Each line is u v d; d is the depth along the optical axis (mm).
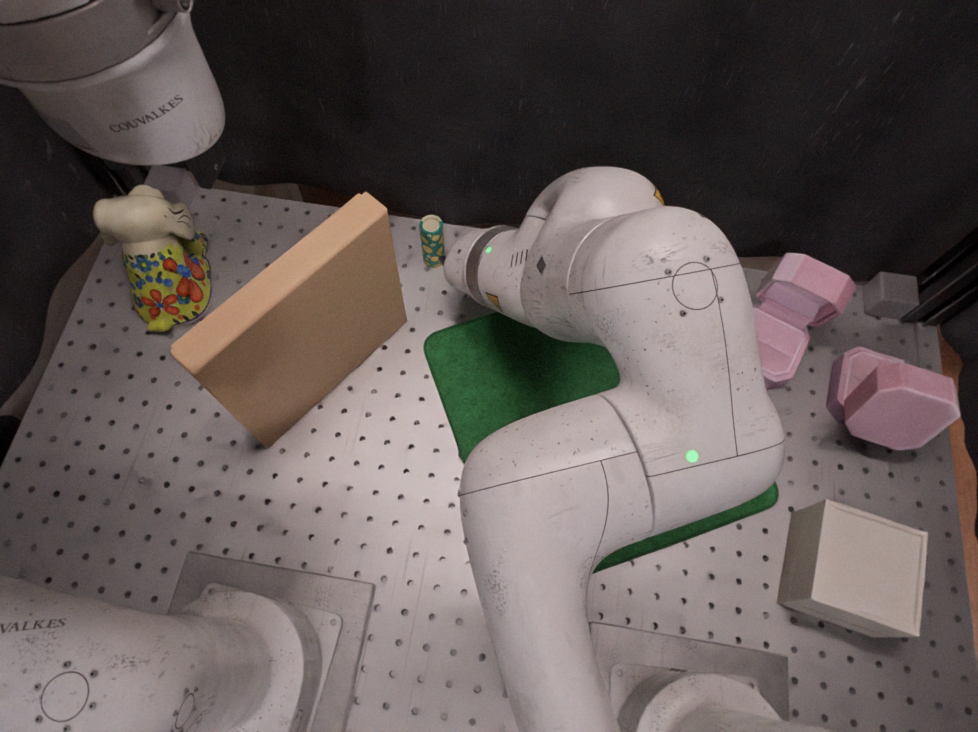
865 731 569
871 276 735
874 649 594
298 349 567
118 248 741
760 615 604
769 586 614
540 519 298
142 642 326
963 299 669
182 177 738
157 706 314
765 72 539
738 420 312
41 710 298
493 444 324
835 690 581
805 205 665
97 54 197
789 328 691
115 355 690
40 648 310
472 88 576
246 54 606
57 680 303
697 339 303
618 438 311
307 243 513
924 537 567
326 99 638
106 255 737
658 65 525
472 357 696
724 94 562
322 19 552
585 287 335
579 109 600
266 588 588
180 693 328
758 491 331
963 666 590
